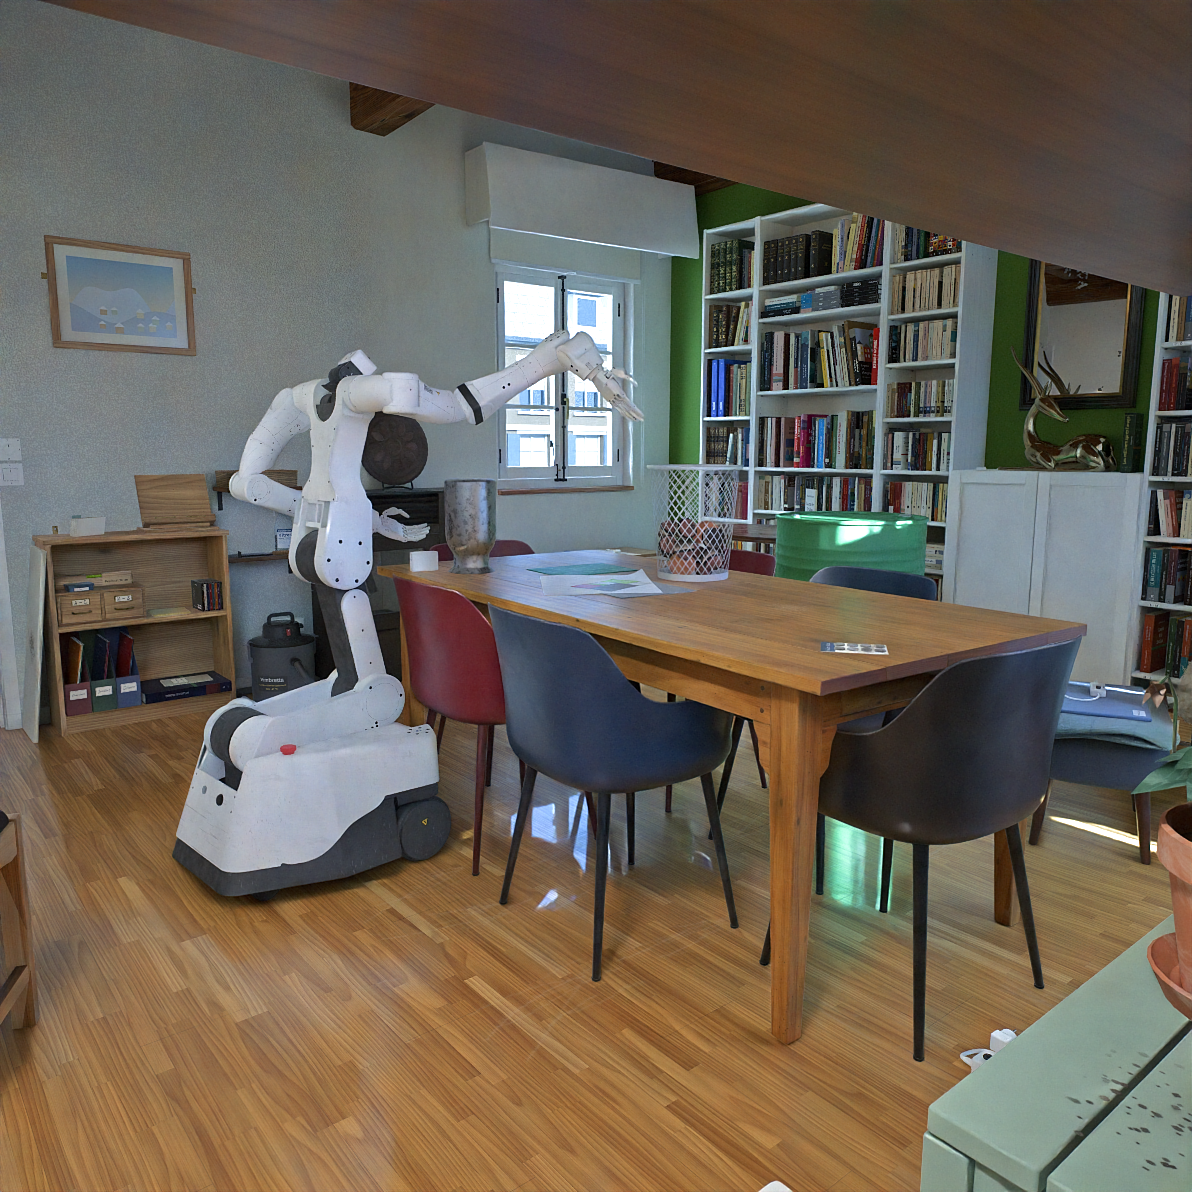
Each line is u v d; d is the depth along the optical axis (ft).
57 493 12.809
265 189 14.061
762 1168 5.012
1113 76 0.467
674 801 10.197
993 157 0.597
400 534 9.964
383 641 14.694
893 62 0.450
